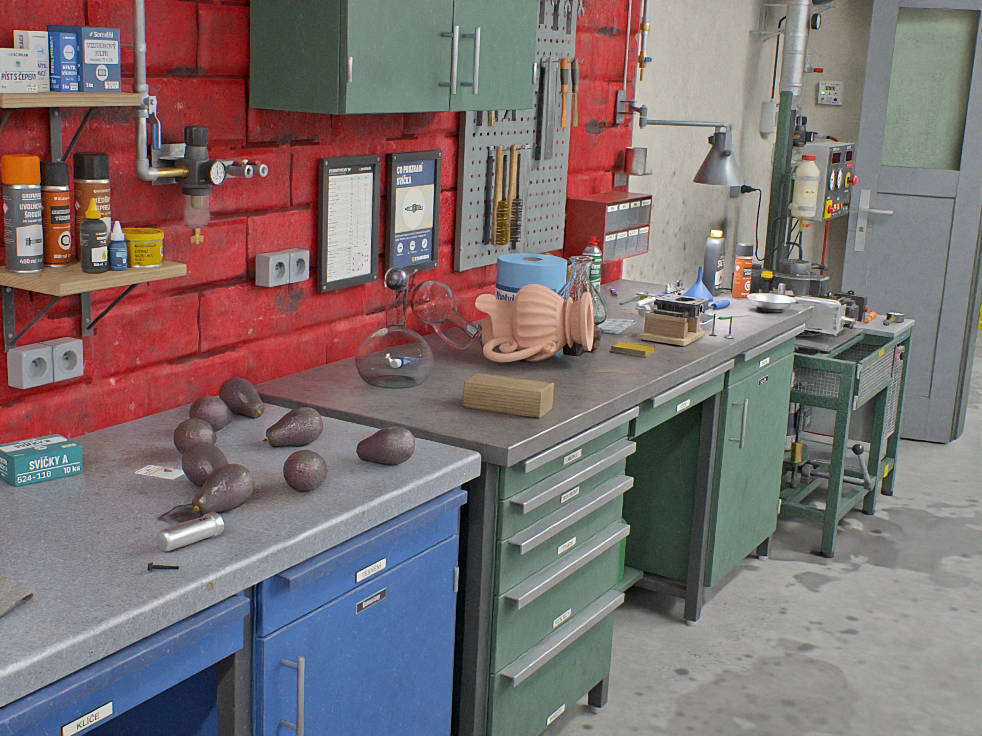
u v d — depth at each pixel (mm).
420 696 2504
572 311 3215
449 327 3683
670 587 3923
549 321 3196
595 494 3013
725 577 4293
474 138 3576
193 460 2231
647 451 3921
